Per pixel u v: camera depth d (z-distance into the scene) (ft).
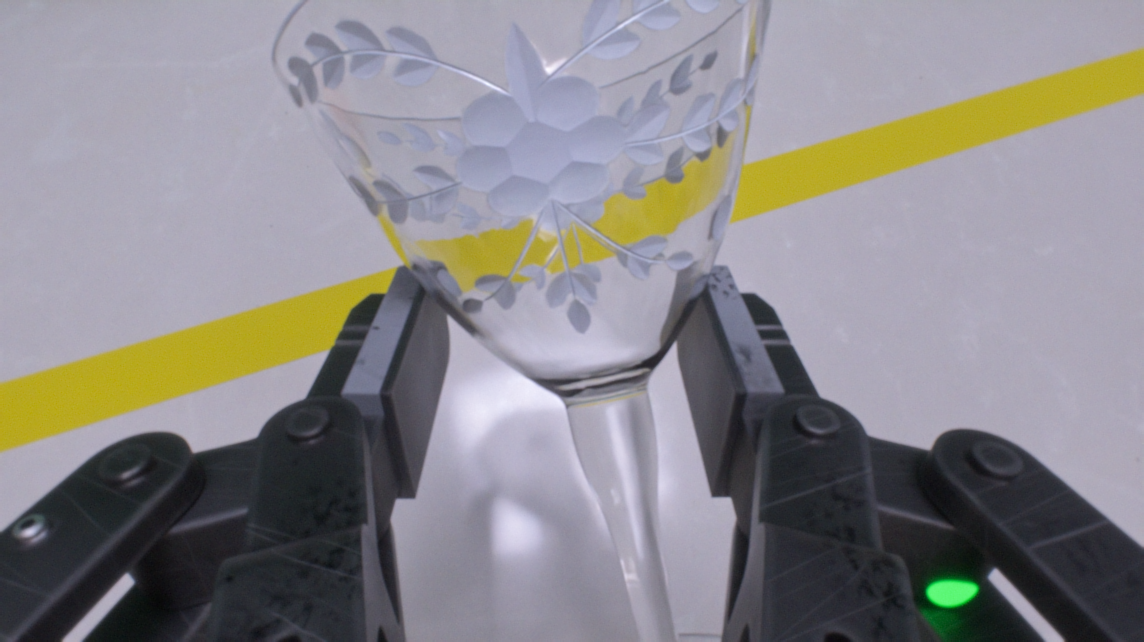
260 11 1.031
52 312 0.806
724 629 0.241
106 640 0.230
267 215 0.882
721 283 0.331
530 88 0.210
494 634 0.694
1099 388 0.863
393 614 0.219
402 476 0.289
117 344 0.795
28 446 0.739
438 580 0.712
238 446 0.249
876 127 1.021
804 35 1.094
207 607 0.241
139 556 0.204
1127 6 1.182
